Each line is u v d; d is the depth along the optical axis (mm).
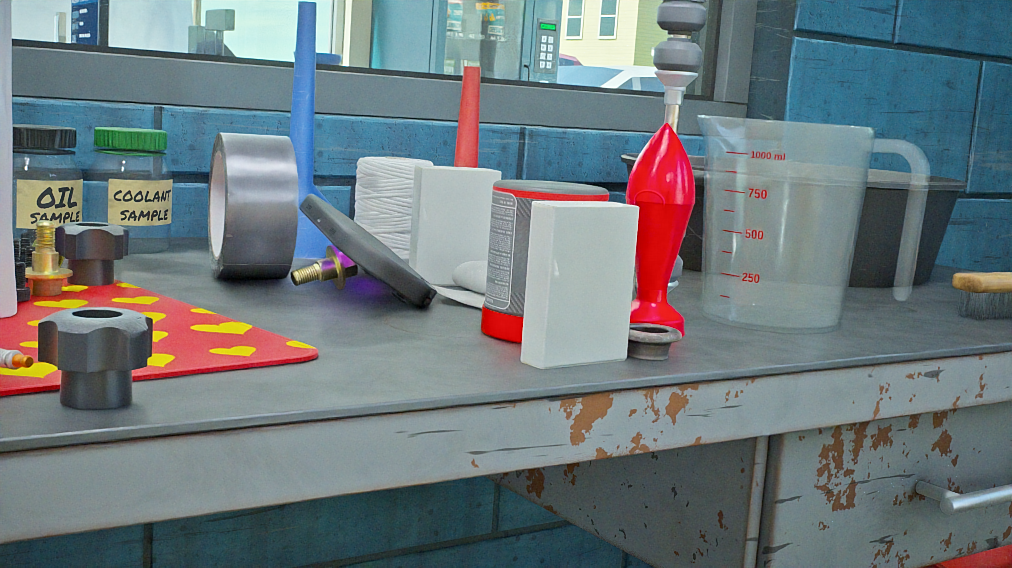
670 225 774
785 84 1550
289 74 1231
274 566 1235
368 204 1017
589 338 685
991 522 956
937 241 1144
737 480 815
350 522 1279
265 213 853
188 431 519
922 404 814
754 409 721
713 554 836
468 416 603
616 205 688
